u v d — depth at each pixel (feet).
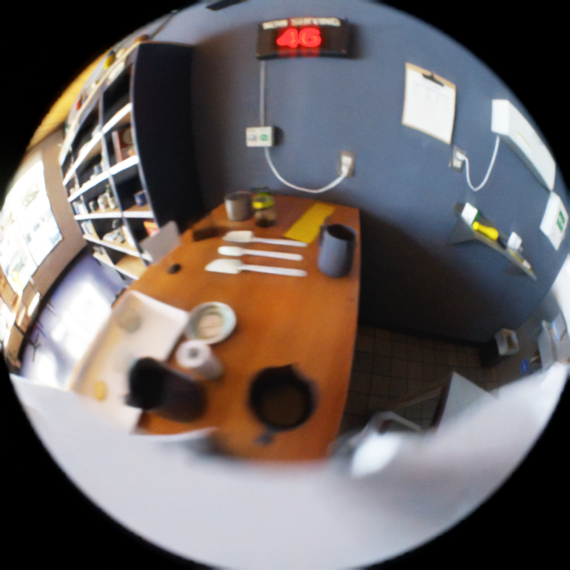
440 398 1.207
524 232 1.199
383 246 2.878
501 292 2.221
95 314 4.097
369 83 1.178
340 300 1.322
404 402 1.943
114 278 5.407
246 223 2.092
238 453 0.613
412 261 2.845
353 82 1.242
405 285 3.250
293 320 1.196
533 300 1.612
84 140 1.589
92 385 0.626
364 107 1.482
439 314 3.403
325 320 1.200
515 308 2.151
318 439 0.685
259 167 2.567
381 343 4.130
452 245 2.299
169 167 2.182
